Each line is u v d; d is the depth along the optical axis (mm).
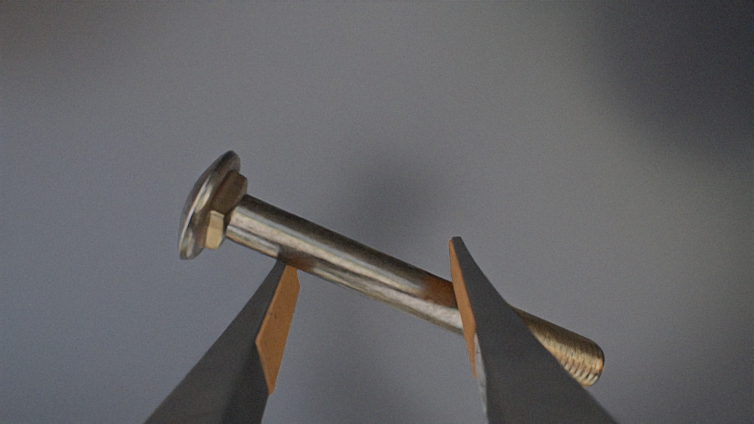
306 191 399
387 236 401
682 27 368
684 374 405
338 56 383
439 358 414
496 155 388
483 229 396
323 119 391
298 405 426
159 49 389
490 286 149
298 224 172
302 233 171
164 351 425
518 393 107
